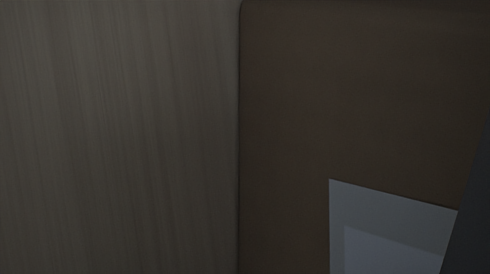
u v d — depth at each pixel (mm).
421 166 156
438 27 151
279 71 191
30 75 190
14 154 191
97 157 197
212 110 206
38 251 195
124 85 198
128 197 201
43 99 192
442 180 152
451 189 150
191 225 207
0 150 189
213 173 208
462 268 81
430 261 155
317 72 180
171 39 200
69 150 195
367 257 169
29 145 192
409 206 158
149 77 199
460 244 81
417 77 155
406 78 158
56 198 195
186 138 204
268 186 197
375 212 166
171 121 202
